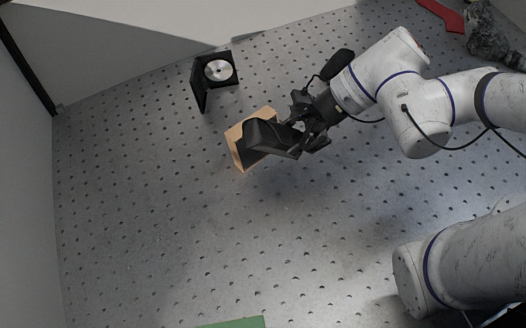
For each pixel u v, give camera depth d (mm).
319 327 952
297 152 923
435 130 685
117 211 1208
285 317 976
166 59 1555
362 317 953
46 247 1083
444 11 1590
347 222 1107
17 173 1057
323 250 1069
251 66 1522
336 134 1284
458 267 569
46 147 1347
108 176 1290
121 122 1425
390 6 1651
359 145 1250
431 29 1540
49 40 1284
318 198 1161
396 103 732
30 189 1112
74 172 1317
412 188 1143
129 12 1343
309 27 1612
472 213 1074
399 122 722
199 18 1474
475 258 510
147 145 1346
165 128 1390
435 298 675
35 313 870
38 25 1222
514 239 410
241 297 1018
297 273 1040
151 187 1245
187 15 1445
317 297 997
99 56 1424
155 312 1013
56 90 1448
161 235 1145
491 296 502
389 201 1129
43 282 981
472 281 528
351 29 1579
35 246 1017
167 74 1544
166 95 1475
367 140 1258
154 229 1159
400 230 1074
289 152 925
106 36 1375
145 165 1298
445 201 1106
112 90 1534
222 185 1221
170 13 1411
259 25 1598
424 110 701
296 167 1229
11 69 1206
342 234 1089
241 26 1571
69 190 1275
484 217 792
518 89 570
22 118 1205
